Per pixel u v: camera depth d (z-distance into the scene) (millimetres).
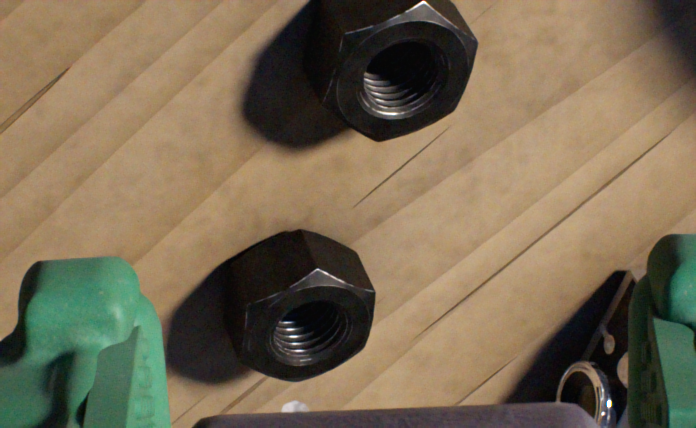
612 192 445
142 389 226
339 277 409
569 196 442
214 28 376
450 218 434
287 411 136
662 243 231
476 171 426
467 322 460
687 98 432
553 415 130
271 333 412
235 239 416
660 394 210
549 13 402
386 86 388
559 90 418
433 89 381
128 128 386
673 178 449
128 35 370
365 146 410
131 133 387
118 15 366
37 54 366
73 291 226
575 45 410
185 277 419
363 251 432
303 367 422
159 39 373
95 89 376
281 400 457
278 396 455
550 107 420
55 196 391
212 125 392
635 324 232
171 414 447
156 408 236
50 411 212
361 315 417
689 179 451
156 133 389
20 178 385
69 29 365
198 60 380
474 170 426
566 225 448
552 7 401
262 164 404
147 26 370
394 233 431
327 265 410
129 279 232
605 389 460
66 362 222
